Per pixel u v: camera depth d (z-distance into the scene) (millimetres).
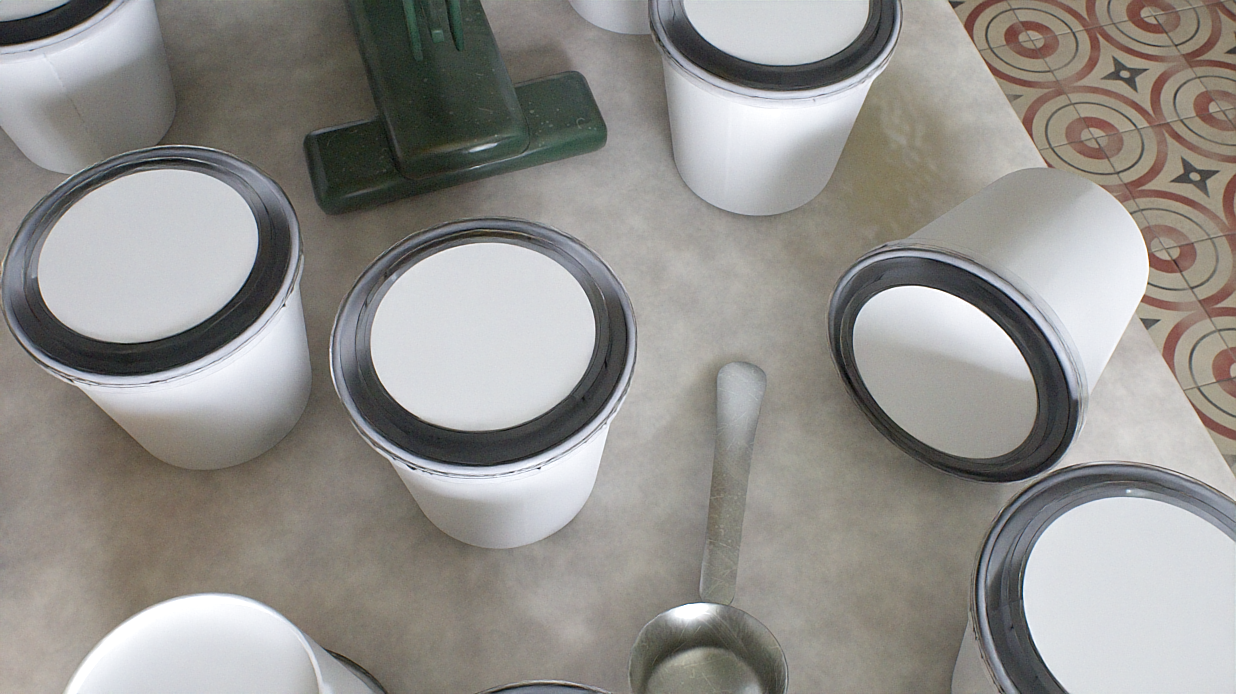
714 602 418
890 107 567
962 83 577
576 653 429
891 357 444
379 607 437
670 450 472
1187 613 345
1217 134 1738
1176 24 1858
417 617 435
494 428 375
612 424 478
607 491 462
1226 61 1816
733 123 477
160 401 407
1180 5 1880
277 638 346
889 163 550
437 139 516
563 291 403
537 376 385
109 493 460
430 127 520
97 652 337
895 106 568
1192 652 339
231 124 560
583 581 443
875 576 444
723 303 508
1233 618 344
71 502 458
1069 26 1854
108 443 472
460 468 370
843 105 475
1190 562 353
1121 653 339
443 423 376
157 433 433
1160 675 335
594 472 440
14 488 461
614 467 467
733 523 435
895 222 532
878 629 434
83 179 431
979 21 1859
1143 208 1666
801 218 533
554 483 404
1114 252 436
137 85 519
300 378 462
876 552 449
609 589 441
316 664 334
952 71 581
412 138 516
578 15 600
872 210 534
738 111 469
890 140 557
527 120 541
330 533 452
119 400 408
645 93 572
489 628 433
